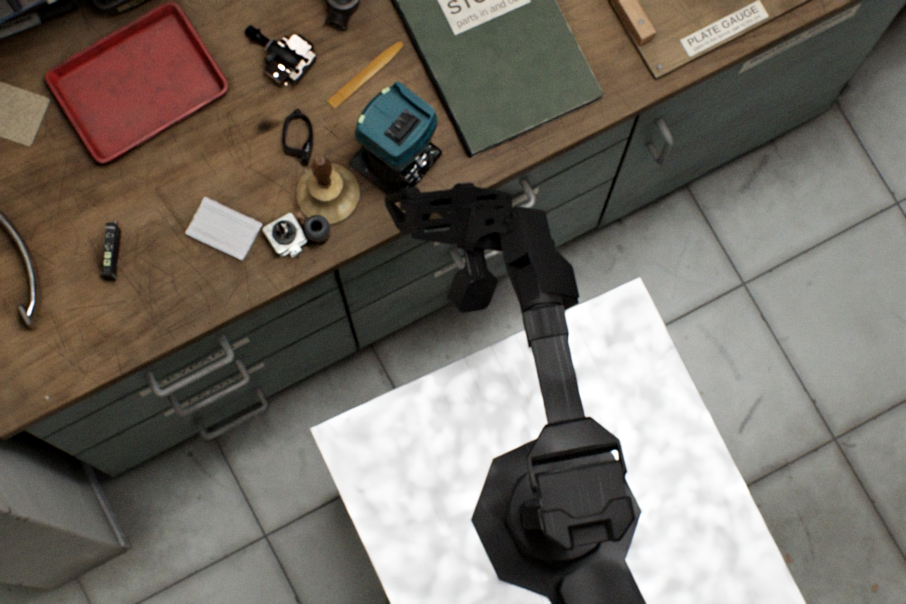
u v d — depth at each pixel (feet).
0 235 7.791
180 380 8.139
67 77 7.916
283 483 10.540
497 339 10.715
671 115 8.634
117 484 10.532
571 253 10.819
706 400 10.654
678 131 9.068
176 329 7.717
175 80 7.917
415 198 6.907
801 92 9.748
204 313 7.731
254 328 8.388
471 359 7.892
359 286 8.688
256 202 7.828
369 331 9.907
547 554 7.465
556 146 7.886
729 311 10.758
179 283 7.756
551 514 6.300
